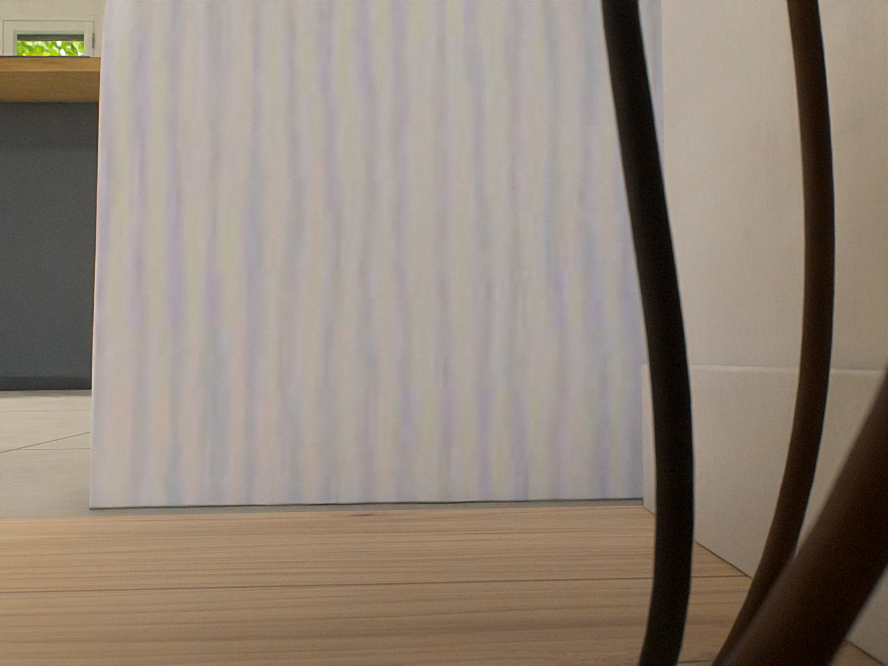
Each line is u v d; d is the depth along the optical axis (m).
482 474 0.462
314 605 0.272
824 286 0.144
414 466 0.460
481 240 0.466
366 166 0.465
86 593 0.289
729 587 0.288
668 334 0.102
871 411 0.053
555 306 0.466
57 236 2.381
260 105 0.464
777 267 0.299
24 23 4.683
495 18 0.470
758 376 0.288
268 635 0.243
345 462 0.459
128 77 0.461
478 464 0.462
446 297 0.464
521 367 0.464
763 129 0.309
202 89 0.463
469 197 0.466
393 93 0.467
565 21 0.471
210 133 0.462
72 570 0.321
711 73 0.363
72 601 0.279
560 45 0.470
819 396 0.145
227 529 0.395
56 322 2.373
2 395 2.021
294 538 0.374
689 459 0.103
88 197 2.388
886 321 0.230
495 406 0.463
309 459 0.458
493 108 0.468
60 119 2.391
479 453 0.462
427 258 0.464
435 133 0.467
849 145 0.248
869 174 0.238
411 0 0.468
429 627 0.249
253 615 0.262
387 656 0.225
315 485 0.458
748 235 0.324
